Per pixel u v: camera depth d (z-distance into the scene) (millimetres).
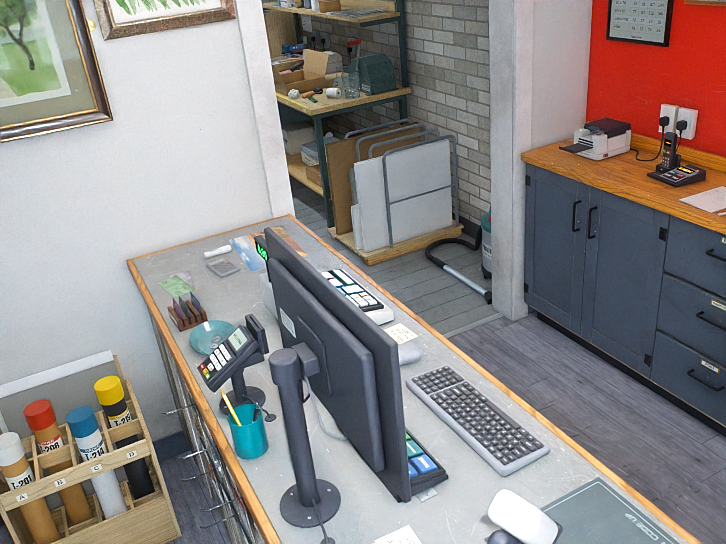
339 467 1379
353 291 1904
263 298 1990
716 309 2379
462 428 1418
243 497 1370
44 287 2311
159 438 2752
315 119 4297
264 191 2561
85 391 2443
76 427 2122
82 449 2172
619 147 2884
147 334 2555
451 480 1318
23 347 2354
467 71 3917
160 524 2371
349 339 1007
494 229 3370
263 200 2573
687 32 2592
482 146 4005
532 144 3101
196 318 1927
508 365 3144
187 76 2272
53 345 2401
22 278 2266
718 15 2461
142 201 2358
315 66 4841
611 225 2718
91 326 2441
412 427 1465
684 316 2517
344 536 1224
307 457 1230
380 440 1043
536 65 2942
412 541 1198
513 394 1530
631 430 2688
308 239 2395
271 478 1371
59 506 2526
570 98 3105
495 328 3429
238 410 1441
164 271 2278
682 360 2590
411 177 4141
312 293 1151
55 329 2383
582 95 3132
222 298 2069
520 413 1471
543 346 3250
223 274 2191
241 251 2358
